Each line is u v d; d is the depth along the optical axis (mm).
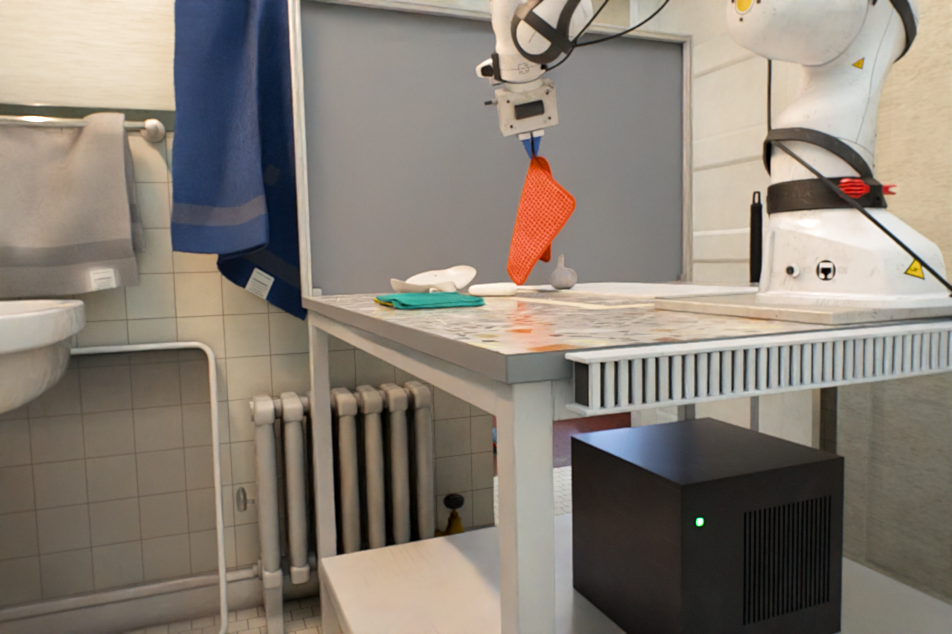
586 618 1239
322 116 1500
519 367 522
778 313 718
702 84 2565
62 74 1557
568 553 1513
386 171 1561
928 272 713
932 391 1541
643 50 1793
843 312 663
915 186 1554
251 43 1606
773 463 1122
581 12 1161
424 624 1232
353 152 1530
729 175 2463
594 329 678
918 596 1289
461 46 1608
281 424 1716
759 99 2318
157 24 1618
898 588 1322
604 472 1223
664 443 1257
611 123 1772
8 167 1468
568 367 538
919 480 1581
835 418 2386
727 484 1059
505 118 1322
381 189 1559
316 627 1666
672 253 1870
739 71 2393
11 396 956
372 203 1554
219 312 1709
